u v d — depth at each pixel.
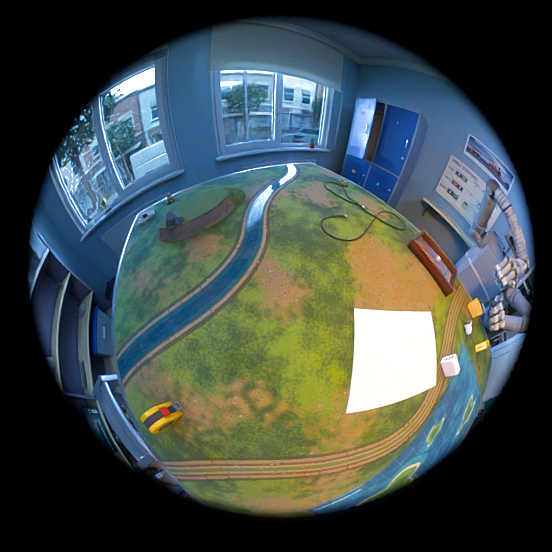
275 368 0.200
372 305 0.268
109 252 0.899
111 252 0.923
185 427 0.103
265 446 0.105
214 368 0.191
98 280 0.851
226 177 0.662
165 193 1.018
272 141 1.237
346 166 1.507
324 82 0.606
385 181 1.162
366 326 0.241
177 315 0.240
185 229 0.359
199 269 0.310
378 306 0.266
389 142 0.832
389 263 0.339
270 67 0.379
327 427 0.129
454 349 0.159
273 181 0.608
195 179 1.137
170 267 0.309
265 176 0.652
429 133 0.495
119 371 0.124
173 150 0.799
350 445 0.092
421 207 1.159
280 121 1.067
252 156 1.267
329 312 0.262
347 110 1.066
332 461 0.071
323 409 0.153
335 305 0.270
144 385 0.132
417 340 0.207
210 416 0.133
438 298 0.267
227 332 0.233
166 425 0.077
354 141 1.147
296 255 0.342
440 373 0.136
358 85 0.652
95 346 0.367
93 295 0.590
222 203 0.415
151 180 0.867
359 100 0.689
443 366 0.139
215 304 0.263
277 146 1.333
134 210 0.901
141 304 0.240
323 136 1.420
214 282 0.292
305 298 0.279
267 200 0.492
